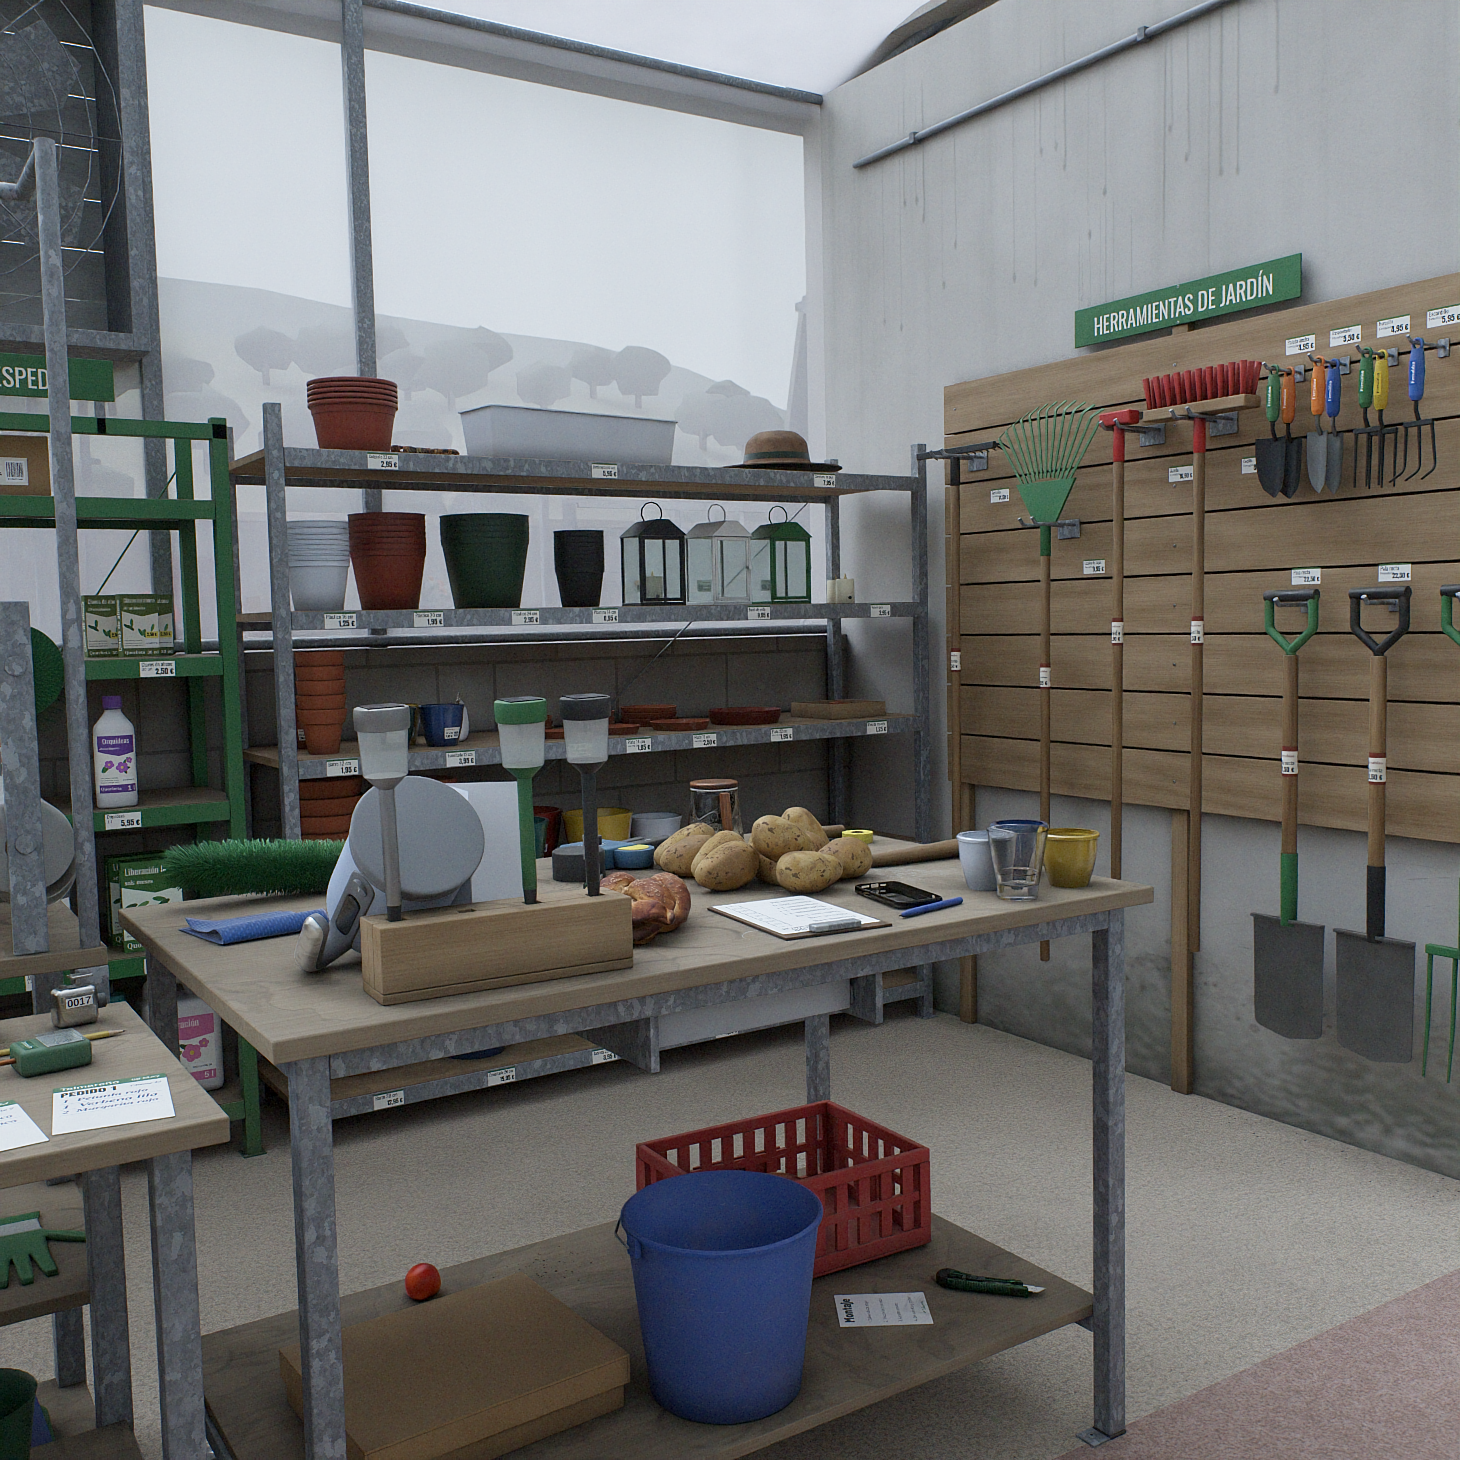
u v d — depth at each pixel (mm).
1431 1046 3164
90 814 1807
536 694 4229
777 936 1831
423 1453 1753
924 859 2368
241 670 3714
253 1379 2024
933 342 4395
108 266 3716
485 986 1597
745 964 1725
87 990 1674
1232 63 3442
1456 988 2999
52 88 3389
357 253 3947
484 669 4135
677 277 4533
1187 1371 2367
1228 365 3306
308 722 3481
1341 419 3207
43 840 1808
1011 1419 2238
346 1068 1492
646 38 4341
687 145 4528
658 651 4449
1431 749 3075
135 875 3302
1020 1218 2981
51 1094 1426
